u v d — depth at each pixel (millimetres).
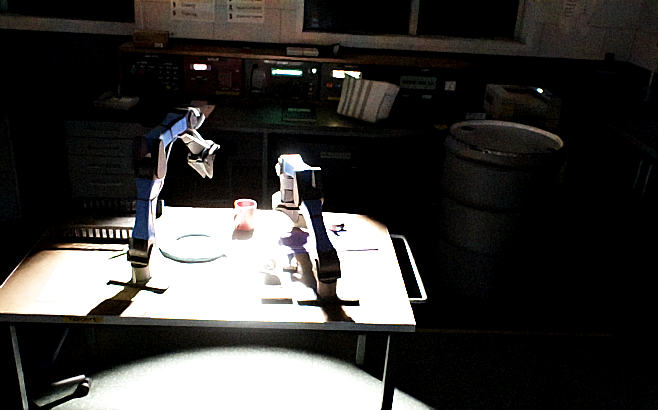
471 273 3451
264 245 2361
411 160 4560
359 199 4415
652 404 2787
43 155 4290
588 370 2982
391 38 4246
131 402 2607
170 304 1964
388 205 4639
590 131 3977
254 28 4197
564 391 2832
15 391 2024
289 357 2939
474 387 2821
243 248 2329
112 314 1896
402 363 2948
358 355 2879
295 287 2100
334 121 3858
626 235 3512
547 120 3904
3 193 3924
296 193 2144
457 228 3425
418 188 4262
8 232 3906
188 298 1998
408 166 4632
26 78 4266
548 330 3267
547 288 3662
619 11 4249
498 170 3191
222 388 2717
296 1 4140
